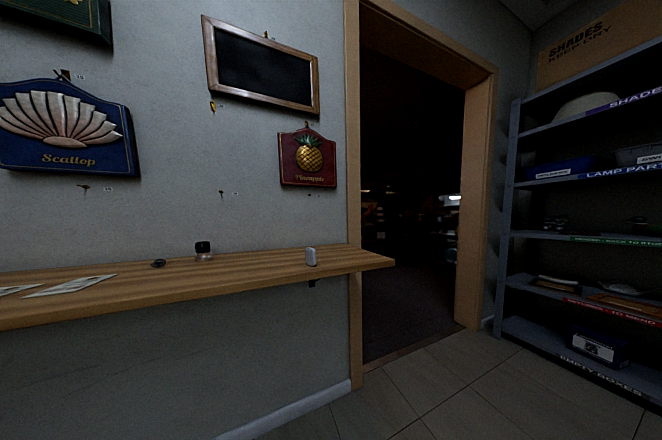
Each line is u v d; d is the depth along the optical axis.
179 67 0.404
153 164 0.401
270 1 0.465
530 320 0.981
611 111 0.618
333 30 0.539
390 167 3.866
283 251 0.481
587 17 0.830
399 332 1.020
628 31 0.576
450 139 2.490
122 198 0.385
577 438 0.527
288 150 0.495
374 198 7.257
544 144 0.903
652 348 0.738
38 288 0.243
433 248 3.314
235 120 0.457
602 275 0.838
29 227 0.337
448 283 1.739
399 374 0.750
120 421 0.418
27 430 0.360
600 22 0.620
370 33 0.659
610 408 0.606
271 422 0.558
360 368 0.685
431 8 0.686
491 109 0.878
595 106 0.670
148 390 0.435
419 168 3.991
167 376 0.448
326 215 0.585
